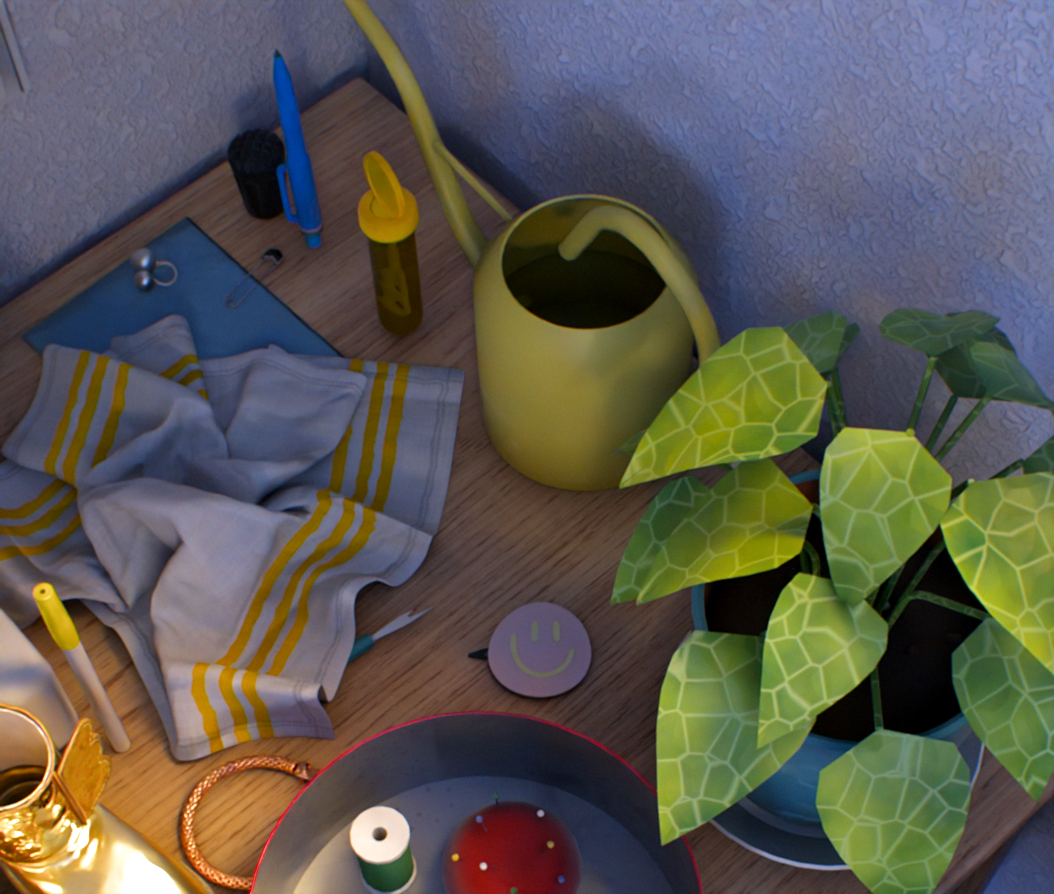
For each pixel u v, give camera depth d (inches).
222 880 31.61
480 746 31.46
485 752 31.67
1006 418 31.51
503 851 30.29
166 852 31.08
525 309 31.95
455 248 38.46
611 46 33.69
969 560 22.73
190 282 37.96
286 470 34.52
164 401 34.96
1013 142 26.92
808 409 23.39
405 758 31.29
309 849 31.37
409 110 34.04
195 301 37.72
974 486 23.43
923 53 27.20
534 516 35.32
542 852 30.20
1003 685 24.82
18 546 34.14
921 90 27.78
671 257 29.97
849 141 29.99
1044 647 23.08
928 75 27.43
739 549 24.35
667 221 36.17
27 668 30.50
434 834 32.07
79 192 38.31
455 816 32.23
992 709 24.74
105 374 35.51
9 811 27.93
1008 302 29.44
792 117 30.78
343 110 40.35
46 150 36.78
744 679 25.71
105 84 36.66
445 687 33.60
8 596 33.43
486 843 30.29
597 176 37.18
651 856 31.86
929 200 29.35
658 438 24.33
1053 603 23.17
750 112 31.63
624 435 34.00
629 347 31.98
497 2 35.83
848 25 28.12
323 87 41.56
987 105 26.84
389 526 34.08
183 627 33.42
